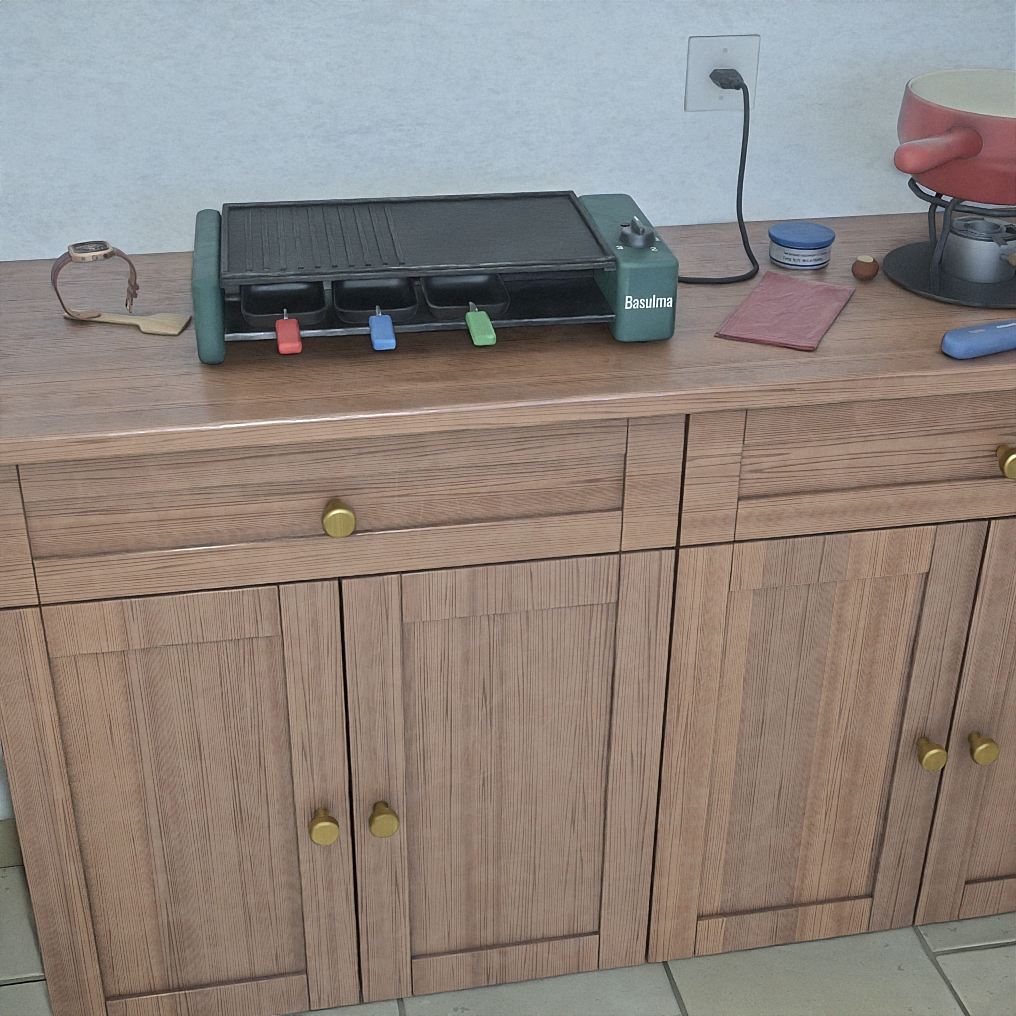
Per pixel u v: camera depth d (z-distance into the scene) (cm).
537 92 173.4
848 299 162.8
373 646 152.0
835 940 200.6
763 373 145.4
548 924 176.3
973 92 169.7
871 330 155.2
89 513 139.7
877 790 176.1
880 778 175.2
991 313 159.7
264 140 170.1
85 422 134.4
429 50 168.8
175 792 156.9
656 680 161.1
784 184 184.7
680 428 146.7
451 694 157.6
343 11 165.0
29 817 154.0
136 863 160.3
